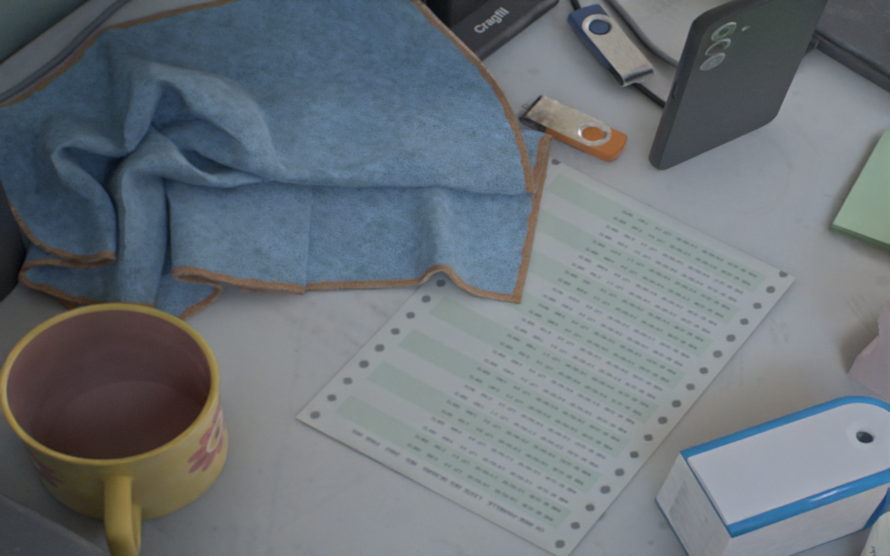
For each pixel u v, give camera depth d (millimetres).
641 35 1106
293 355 982
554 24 1107
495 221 1033
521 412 983
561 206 1046
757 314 1027
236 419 961
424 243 1012
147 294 974
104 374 937
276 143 1022
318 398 971
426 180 1025
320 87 1055
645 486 972
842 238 1061
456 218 1029
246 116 1005
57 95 1038
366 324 996
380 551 937
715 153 1077
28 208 998
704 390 1003
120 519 839
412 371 986
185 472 889
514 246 1027
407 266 1013
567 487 965
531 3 1096
